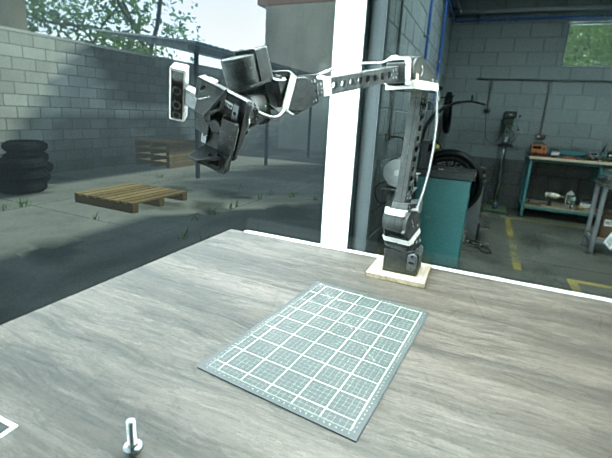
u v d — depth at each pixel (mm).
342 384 660
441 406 624
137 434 539
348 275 1122
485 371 717
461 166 4608
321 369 697
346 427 569
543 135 5891
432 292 1038
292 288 1020
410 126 1039
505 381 692
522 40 5785
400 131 3683
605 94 5506
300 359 722
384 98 2949
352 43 2335
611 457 538
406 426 579
